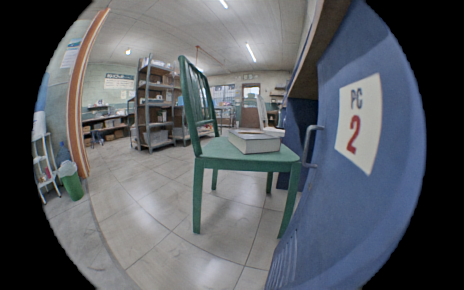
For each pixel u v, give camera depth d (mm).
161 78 1864
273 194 806
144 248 309
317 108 636
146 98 1358
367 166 55
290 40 1972
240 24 1673
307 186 230
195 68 491
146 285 126
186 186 894
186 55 3060
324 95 169
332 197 110
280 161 361
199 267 291
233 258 347
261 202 727
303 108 677
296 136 738
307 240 130
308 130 191
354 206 59
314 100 632
